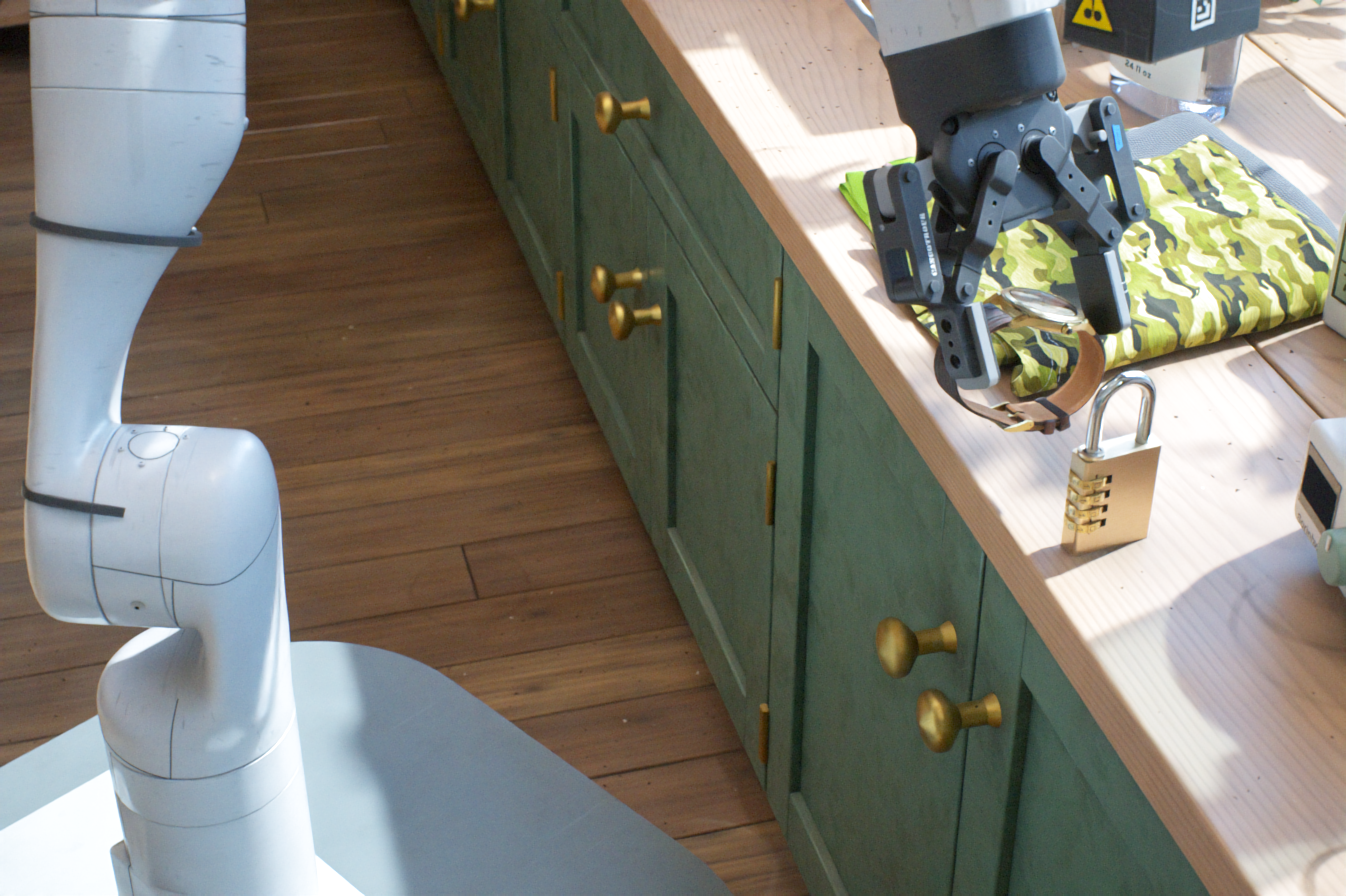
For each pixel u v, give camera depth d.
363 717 1.301
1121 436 1.045
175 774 0.991
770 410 1.382
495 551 1.936
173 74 0.900
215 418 2.117
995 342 1.088
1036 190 0.939
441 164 2.579
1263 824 0.822
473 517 1.980
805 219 1.230
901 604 1.206
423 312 2.288
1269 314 1.113
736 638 1.601
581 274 1.968
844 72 1.398
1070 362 1.071
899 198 0.896
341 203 2.495
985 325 0.921
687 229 1.523
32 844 1.198
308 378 2.178
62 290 0.916
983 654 1.065
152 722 0.981
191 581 0.926
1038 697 1.002
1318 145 1.310
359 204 2.493
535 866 1.198
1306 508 0.944
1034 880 1.067
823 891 1.436
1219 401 1.071
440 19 2.534
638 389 1.768
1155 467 0.953
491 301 2.307
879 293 1.160
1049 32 0.911
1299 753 0.856
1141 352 1.088
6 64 2.819
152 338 2.243
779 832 1.640
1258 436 1.045
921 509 1.123
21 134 2.646
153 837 1.020
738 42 1.438
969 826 1.126
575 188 1.917
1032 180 0.937
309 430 2.099
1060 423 0.983
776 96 1.368
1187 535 0.977
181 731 0.976
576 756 1.710
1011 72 0.898
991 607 1.044
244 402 2.141
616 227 1.793
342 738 1.286
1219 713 0.876
